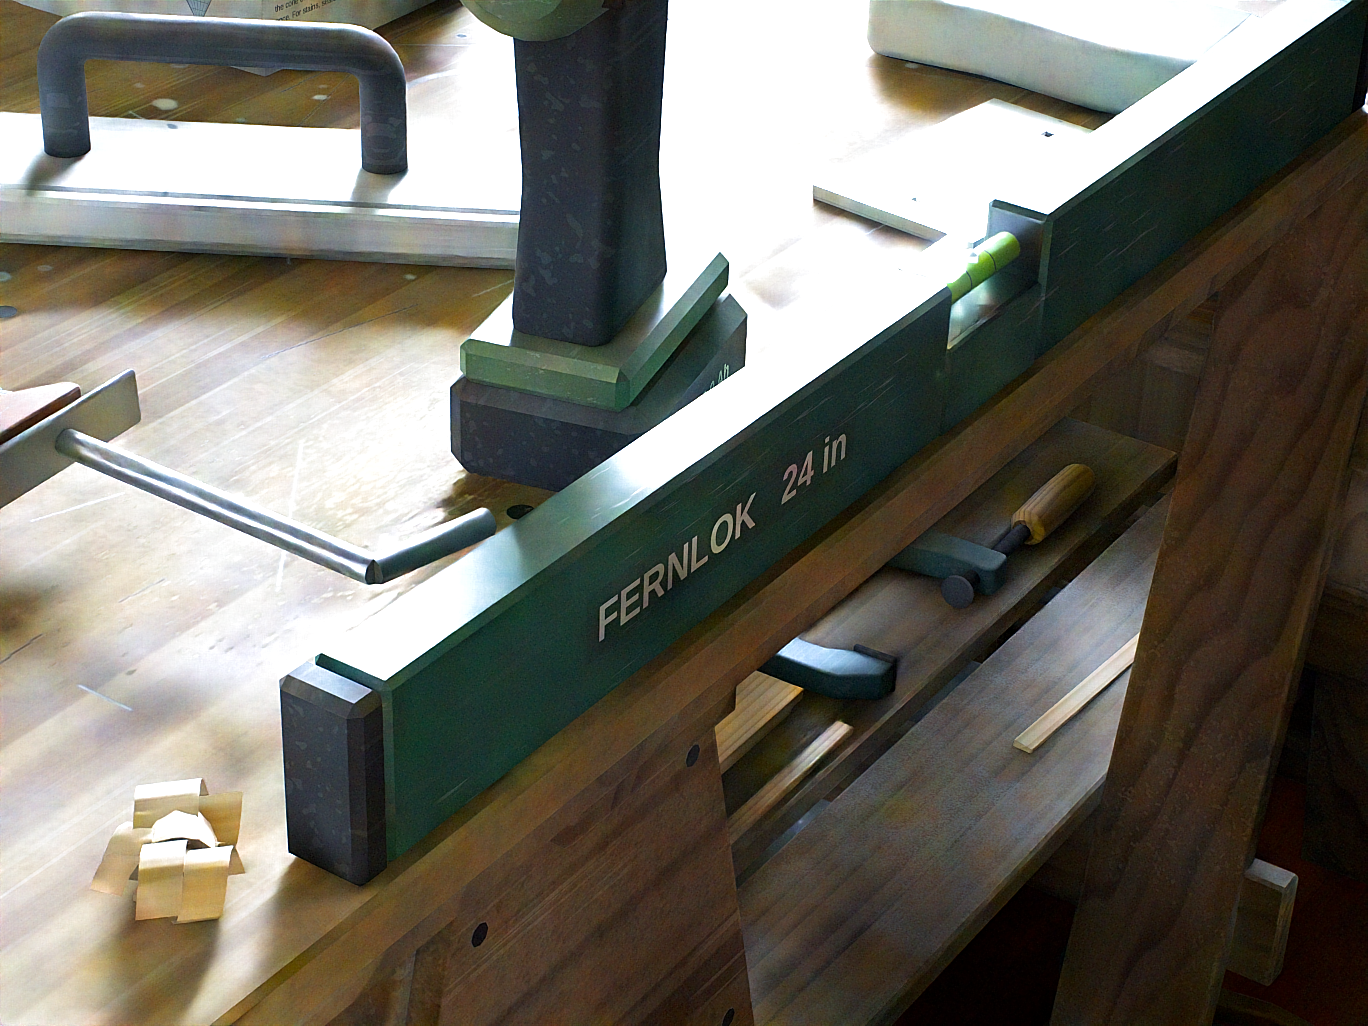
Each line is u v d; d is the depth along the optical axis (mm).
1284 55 987
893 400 801
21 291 905
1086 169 889
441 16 1134
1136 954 1561
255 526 726
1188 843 1529
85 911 633
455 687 648
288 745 633
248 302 903
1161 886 1543
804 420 757
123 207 914
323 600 749
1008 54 1076
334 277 921
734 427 733
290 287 914
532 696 680
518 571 667
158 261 927
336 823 634
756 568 761
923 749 1578
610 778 734
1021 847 1502
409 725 636
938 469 832
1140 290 933
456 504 796
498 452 797
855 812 1524
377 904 641
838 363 767
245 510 729
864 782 1549
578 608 685
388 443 825
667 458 717
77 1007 604
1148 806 1537
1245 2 1180
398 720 632
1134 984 1566
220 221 914
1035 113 1051
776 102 1066
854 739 1584
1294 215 1060
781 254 948
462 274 926
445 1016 794
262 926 630
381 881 646
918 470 823
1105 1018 1580
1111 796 1549
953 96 1077
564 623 682
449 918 686
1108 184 886
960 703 1619
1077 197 872
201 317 893
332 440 826
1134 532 1795
